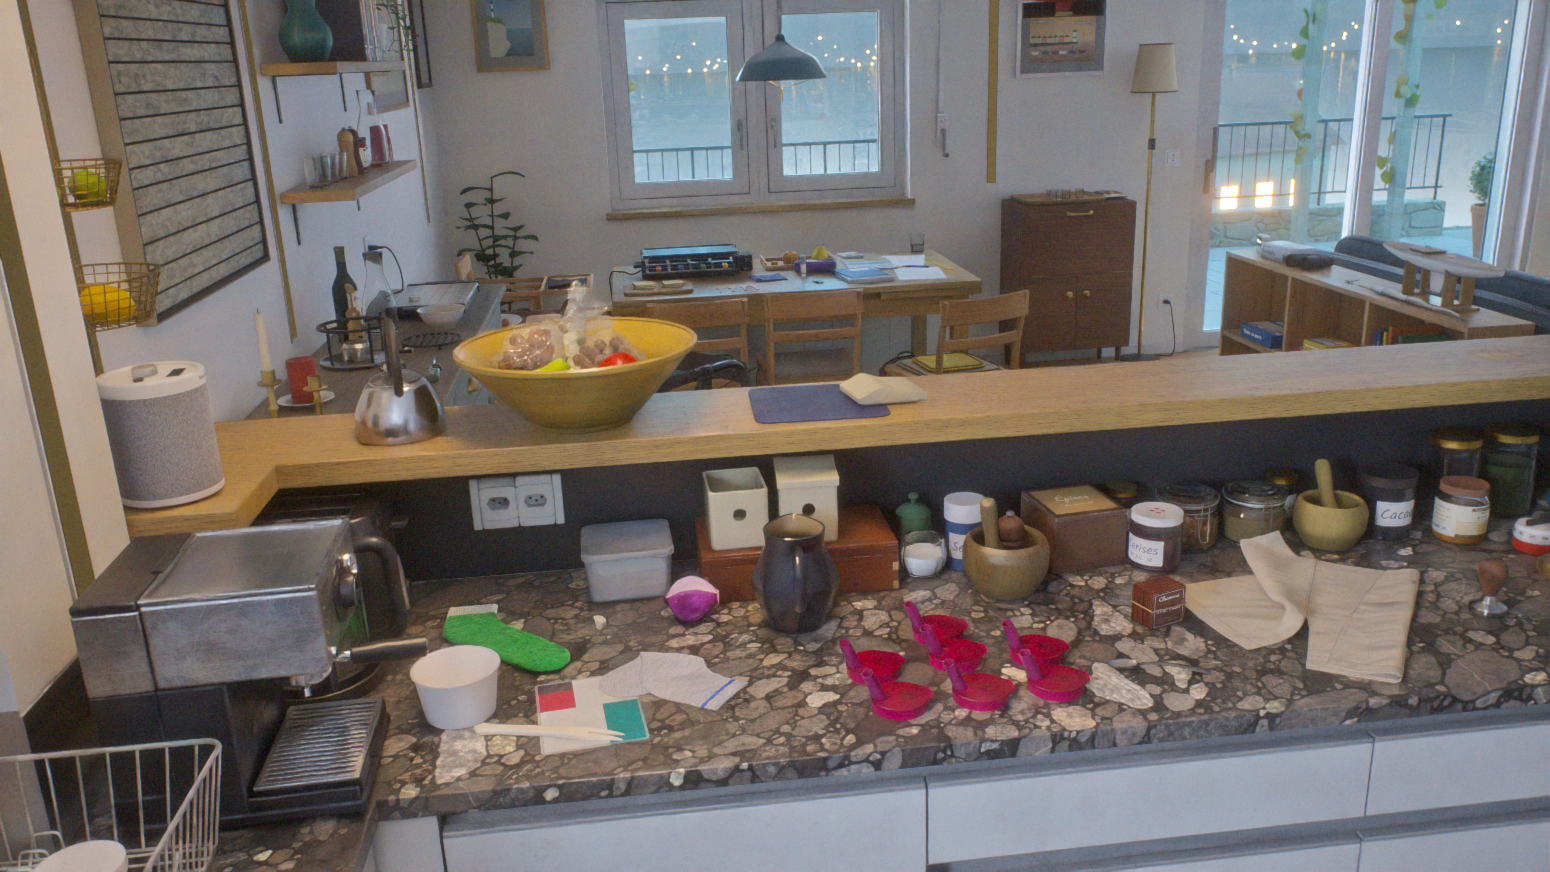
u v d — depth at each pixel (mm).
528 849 1486
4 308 1315
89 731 1432
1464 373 2028
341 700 1633
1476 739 1614
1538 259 7115
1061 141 6565
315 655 1327
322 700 1619
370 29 3643
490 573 2038
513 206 6313
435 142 6129
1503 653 1666
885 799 1527
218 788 1303
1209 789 1584
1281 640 1714
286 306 3328
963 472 2089
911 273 5491
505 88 6138
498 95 6144
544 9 6030
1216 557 2007
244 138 2971
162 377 1599
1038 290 6418
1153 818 1586
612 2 6207
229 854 1336
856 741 1510
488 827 1473
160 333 2451
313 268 3646
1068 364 6814
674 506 2043
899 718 1552
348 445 1859
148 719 1318
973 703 1566
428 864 1476
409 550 2009
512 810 1519
